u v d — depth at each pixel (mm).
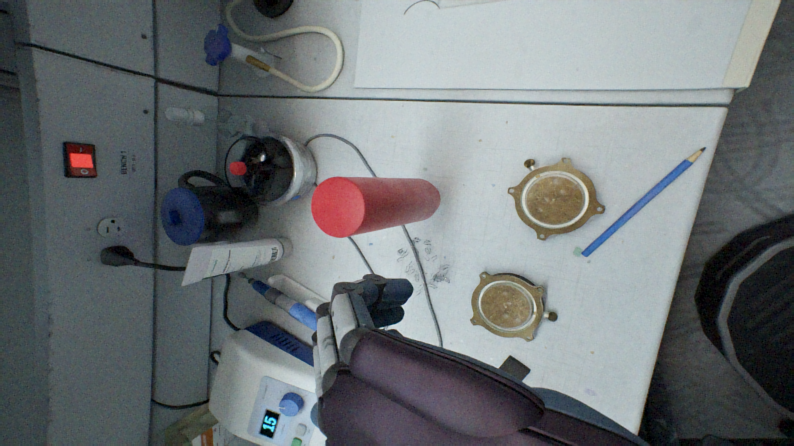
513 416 86
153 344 614
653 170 366
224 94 627
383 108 493
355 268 540
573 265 407
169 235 544
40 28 419
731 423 1047
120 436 582
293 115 563
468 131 445
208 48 499
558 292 417
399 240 503
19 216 772
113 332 539
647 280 378
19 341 815
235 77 609
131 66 495
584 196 381
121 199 513
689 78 343
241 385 539
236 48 518
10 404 829
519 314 423
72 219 471
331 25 516
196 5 566
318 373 141
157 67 535
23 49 423
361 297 138
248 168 492
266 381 526
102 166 487
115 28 474
